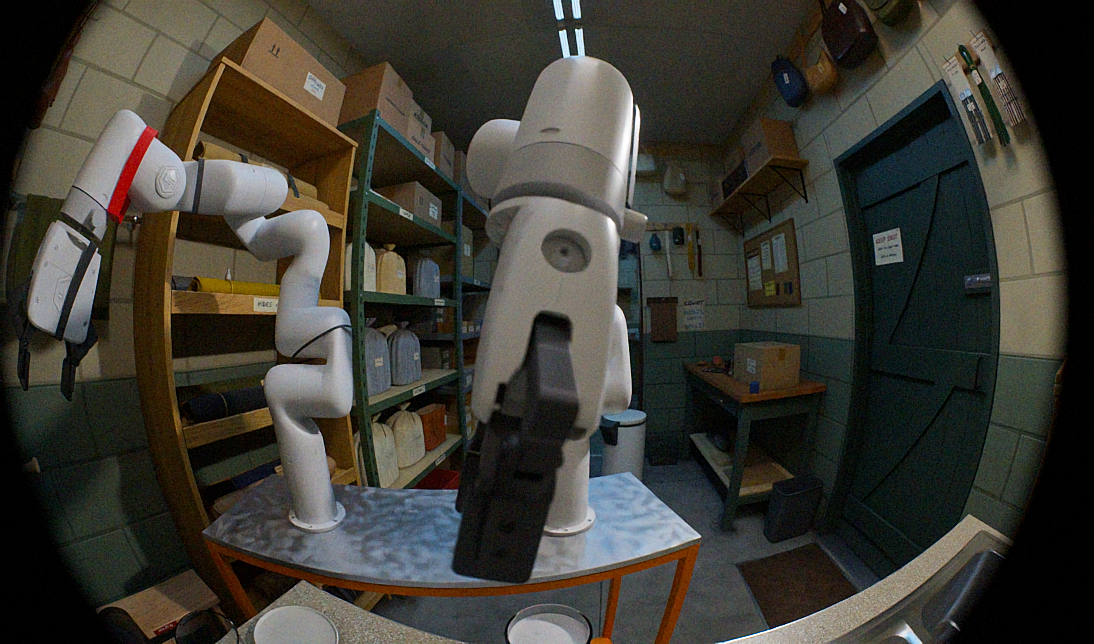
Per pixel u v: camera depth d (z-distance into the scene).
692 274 2.812
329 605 0.278
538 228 0.141
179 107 0.491
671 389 2.817
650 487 2.224
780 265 1.954
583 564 0.432
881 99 0.679
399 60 1.668
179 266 0.688
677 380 2.809
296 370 0.491
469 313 2.774
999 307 0.255
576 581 0.418
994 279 0.274
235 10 0.590
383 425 1.356
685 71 1.783
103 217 0.118
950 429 0.469
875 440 0.957
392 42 1.485
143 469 0.433
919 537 0.429
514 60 1.804
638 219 0.195
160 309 0.430
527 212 0.148
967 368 0.425
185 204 0.299
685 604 0.987
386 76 1.218
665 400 2.823
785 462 1.730
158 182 0.188
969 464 0.305
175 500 0.449
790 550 1.099
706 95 2.018
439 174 1.789
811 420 1.420
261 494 0.515
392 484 1.307
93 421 0.284
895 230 0.872
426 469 1.523
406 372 1.563
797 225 1.693
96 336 0.139
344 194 1.108
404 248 2.151
